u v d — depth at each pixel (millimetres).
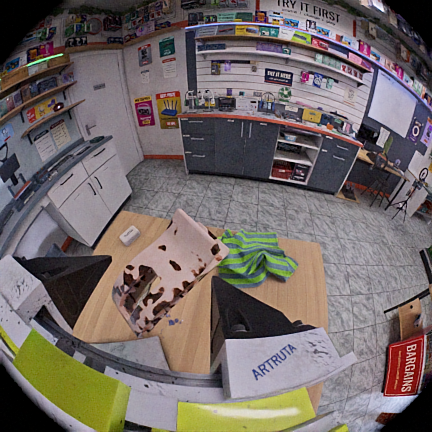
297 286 329
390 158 1499
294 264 366
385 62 504
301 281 337
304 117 1550
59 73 532
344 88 1157
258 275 344
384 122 1179
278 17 669
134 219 476
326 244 1395
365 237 1420
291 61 1152
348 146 1351
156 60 1345
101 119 1463
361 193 2000
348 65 896
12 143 379
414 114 756
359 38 496
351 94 1167
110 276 334
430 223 1484
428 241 1184
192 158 1998
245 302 70
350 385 415
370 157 1328
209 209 1737
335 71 999
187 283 83
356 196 1947
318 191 1995
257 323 52
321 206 1787
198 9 738
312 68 1133
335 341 749
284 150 1923
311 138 1755
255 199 1856
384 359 437
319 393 136
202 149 1871
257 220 1628
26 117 432
